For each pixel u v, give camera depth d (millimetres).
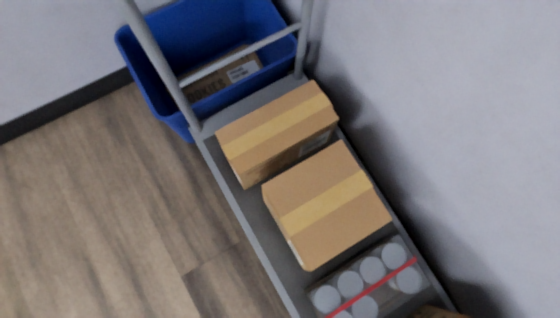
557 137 521
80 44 1117
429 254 1151
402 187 1083
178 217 1283
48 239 1247
